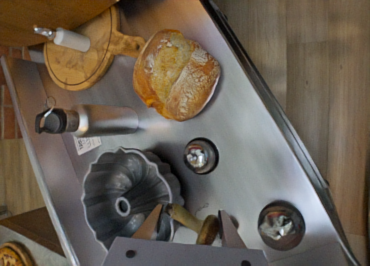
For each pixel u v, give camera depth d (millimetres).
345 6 1067
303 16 1154
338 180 1111
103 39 636
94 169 570
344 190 1098
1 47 1695
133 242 160
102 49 639
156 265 141
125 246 156
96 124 489
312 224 427
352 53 1061
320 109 1141
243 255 152
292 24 1182
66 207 655
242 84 481
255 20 1271
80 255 614
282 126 811
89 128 478
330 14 1096
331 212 725
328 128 1127
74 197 691
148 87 478
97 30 646
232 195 500
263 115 464
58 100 765
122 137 640
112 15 618
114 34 616
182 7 539
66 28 634
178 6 544
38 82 794
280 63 1221
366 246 1066
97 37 646
